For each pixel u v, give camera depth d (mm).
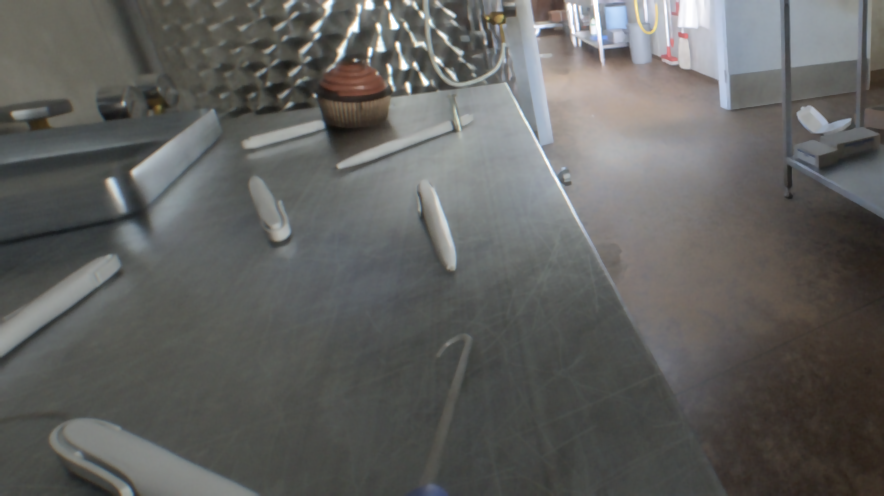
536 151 442
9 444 176
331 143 480
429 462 153
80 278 256
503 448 169
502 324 228
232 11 869
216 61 892
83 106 849
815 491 1026
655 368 201
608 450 167
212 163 438
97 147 468
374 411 185
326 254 290
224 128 539
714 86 4396
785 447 1121
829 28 3785
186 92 928
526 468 162
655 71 5090
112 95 604
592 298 244
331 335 224
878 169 2071
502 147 454
